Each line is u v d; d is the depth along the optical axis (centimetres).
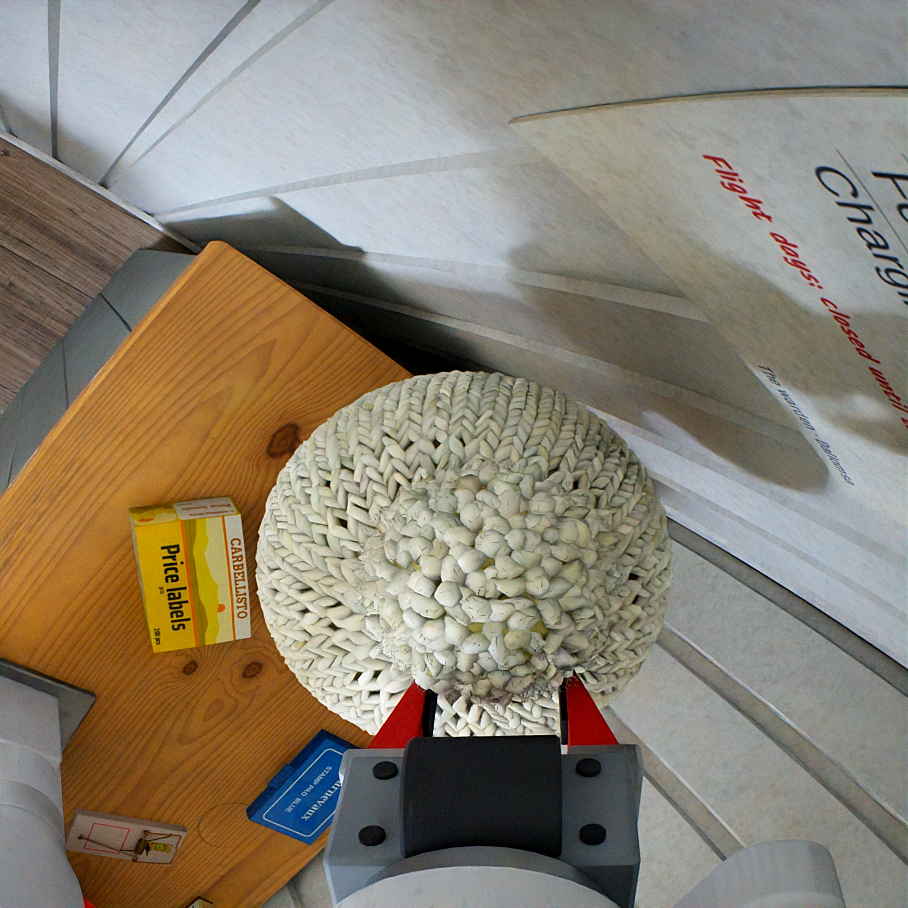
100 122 63.9
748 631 62.9
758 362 26.4
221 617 67.8
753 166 15.2
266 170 49.5
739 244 19.4
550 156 22.3
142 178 86.3
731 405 36.3
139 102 48.6
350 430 33.4
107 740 76.8
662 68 14.2
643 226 22.8
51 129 84.7
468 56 19.4
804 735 55.2
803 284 18.8
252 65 30.2
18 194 124.4
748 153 14.8
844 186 13.2
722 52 12.2
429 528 23.7
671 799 62.2
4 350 138.5
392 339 94.7
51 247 130.6
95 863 83.9
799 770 54.0
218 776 81.2
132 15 30.5
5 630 69.5
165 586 65.5
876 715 50.9
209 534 64.1
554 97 18.9
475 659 24.0
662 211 20.9
